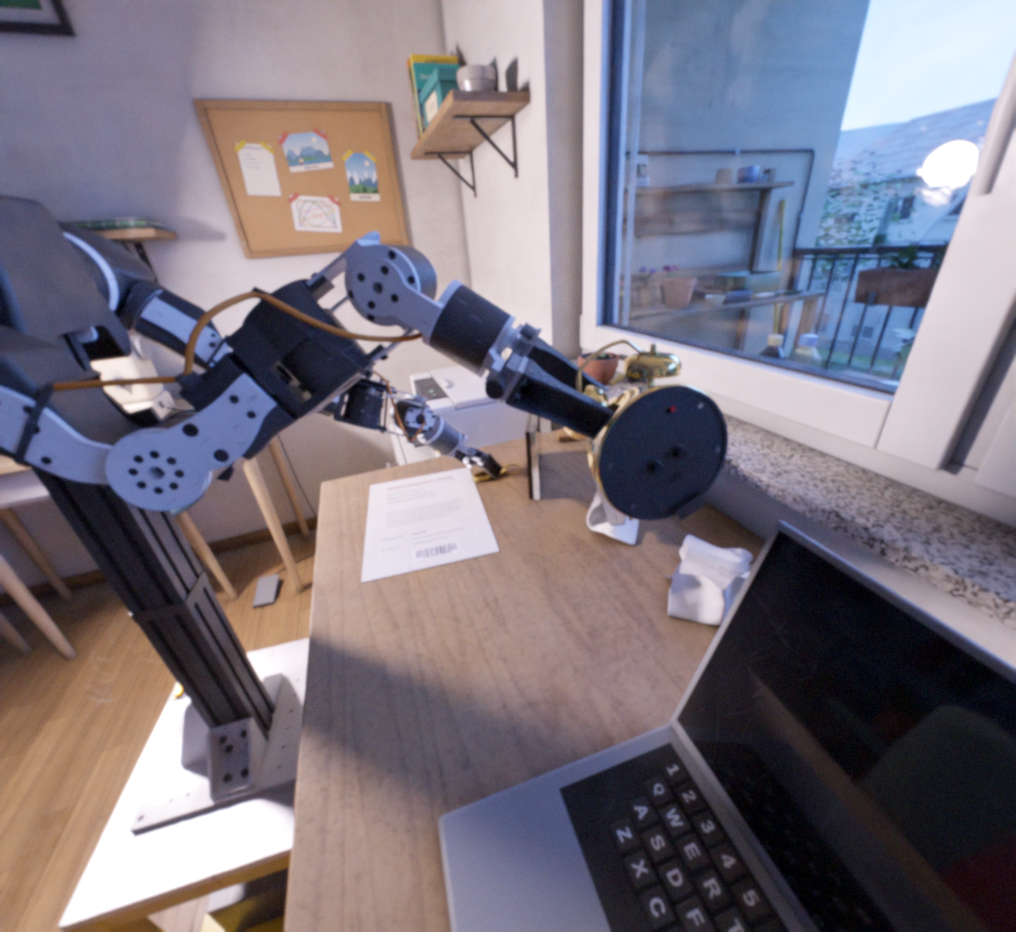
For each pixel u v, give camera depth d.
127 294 0.506
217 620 0.593
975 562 0.412
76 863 0.935
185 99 1.319
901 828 0.229
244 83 1.350
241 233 1.488
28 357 0.275
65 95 1.232
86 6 1.180
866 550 0.508
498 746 0.397
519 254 1.286
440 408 1.078
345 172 1.525
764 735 0.304
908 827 0.226
